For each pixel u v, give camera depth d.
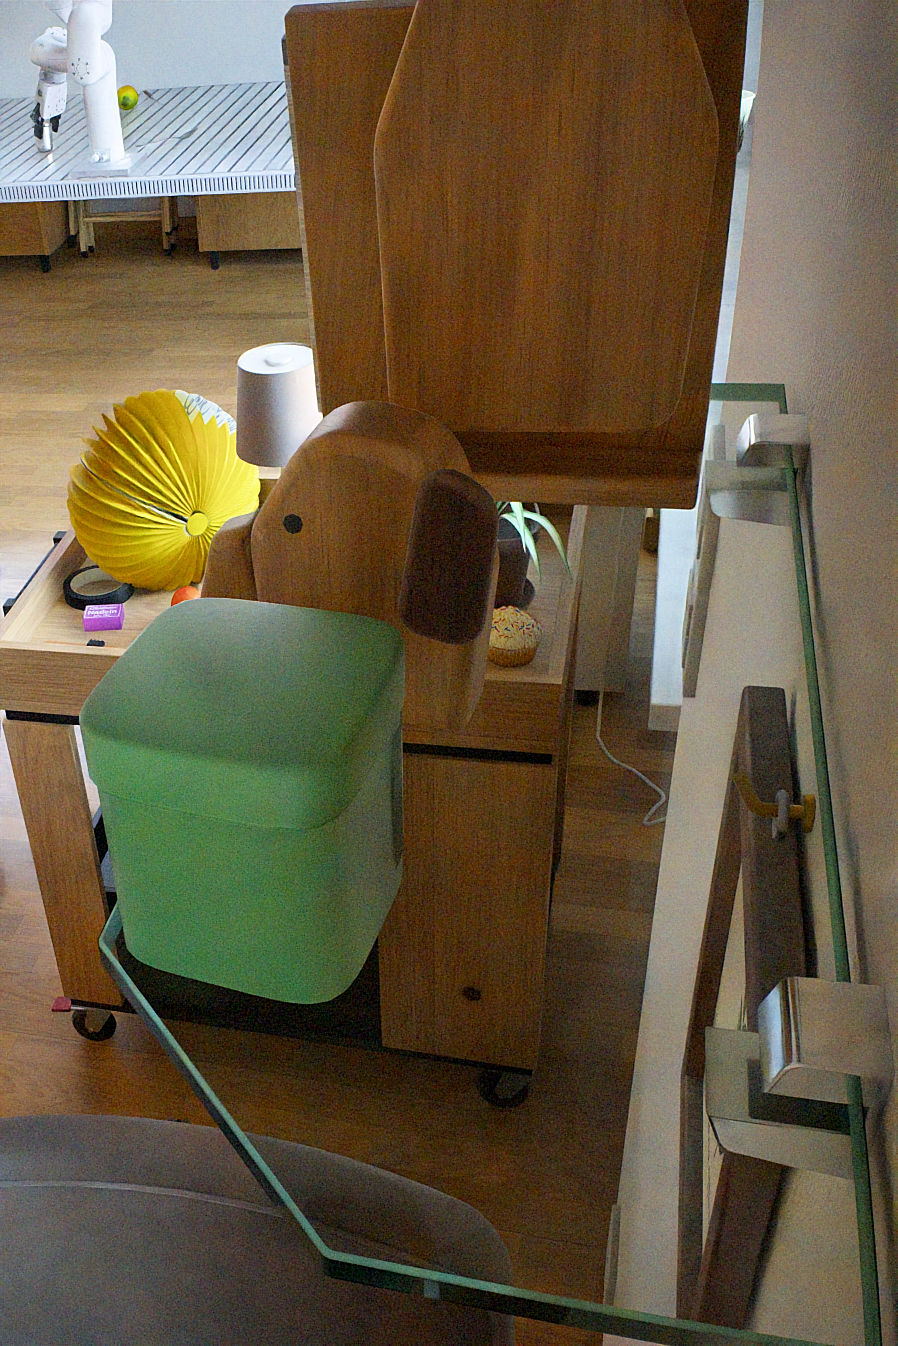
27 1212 0.802
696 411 0.490
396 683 0.308
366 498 0.362
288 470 0.369
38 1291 0.824
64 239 5.631
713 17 0.397
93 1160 0.796
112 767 0.298
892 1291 0.257
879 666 0.332
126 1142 0.800
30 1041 2.250
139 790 0.299
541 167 0.371
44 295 5.364
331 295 0.502
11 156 4.206
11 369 4.760
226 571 0.403
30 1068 2.204
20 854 2.639
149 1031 2.237
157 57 4.705
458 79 0.364
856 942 0.329
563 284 0.388
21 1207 0.802
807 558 0.480
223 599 0.336
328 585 0.383
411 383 0.418
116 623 1.837
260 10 4.524
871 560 0.355
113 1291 0.812
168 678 0.310
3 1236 0.811
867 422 0.379
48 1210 0.799
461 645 0.378
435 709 0.393
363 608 0.383
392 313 0.407
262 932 0.311
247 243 5.241
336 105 0.453
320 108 0.455
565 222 0.378
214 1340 0.808
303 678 0.303
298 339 4.672
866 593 0.359
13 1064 2.215
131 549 1.815
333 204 0.477
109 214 5.625
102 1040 2.220
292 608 0.328
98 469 1.811
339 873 0.301
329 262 0.493
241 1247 0.772
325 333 0.514
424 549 0.356
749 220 0.900
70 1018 2.280
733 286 1.976
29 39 4.787
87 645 1.764
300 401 1.475
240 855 0.299
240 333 4.784
